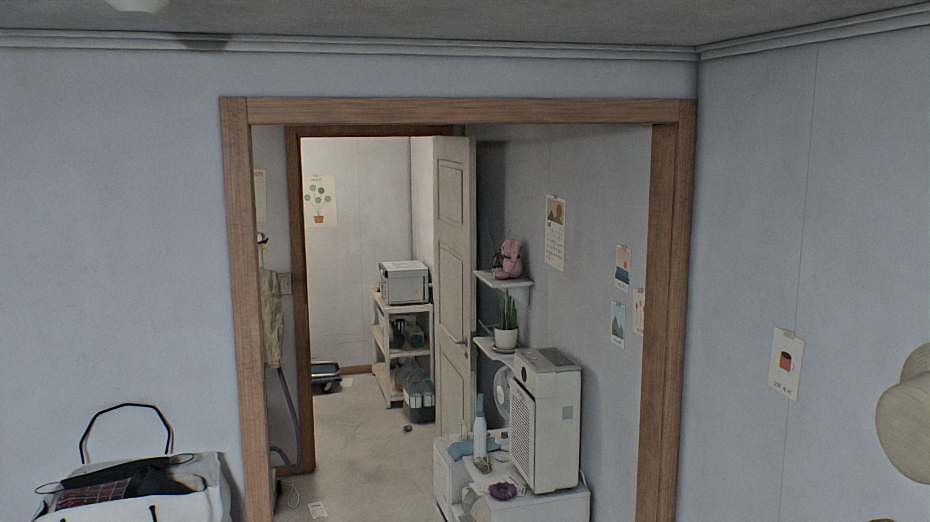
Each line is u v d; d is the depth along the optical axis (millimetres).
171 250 1638
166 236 1630
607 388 2539
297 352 4196
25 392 1609
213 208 1646
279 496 4074
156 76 1566
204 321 1685
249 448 1756
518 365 2767
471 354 3608
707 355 1931
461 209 3630
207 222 1648
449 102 1735
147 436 1697
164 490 1462
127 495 1446
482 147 3886
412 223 5982
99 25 1427
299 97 1642
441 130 4189
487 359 4007
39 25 1420
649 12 1305
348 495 4082
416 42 1671
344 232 5877
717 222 1856
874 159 1360
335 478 4281
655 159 2026
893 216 1325
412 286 5278
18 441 1623
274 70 1628
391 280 5228
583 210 2658
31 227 1554
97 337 1629
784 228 1612
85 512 1401
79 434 1656
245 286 1685
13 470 1631
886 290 1349
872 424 1397
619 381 2445
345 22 1410
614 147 2392
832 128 1458
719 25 1477
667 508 2120
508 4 1214
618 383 2453
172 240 1635
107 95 1547
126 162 1581
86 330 1620
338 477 4293
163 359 1676
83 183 1565
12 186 1530
